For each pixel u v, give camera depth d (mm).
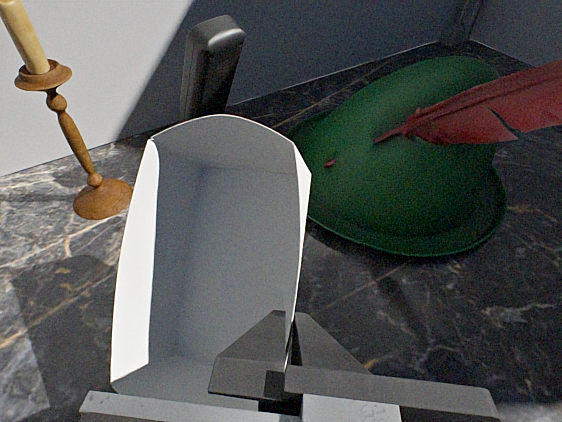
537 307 296
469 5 610
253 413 86
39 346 271
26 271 315
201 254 244
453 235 342
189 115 346
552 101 225
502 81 243
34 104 368
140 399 88
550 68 223
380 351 270
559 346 274
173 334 245
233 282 232
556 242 341
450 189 312
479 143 270
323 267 320
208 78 305
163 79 423
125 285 217
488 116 256
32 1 315
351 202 340
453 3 606
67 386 252
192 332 241
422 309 294
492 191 384
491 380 257
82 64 368
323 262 324
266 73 495
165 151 223
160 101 439
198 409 86
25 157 397
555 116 226
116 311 212
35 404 244
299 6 456
